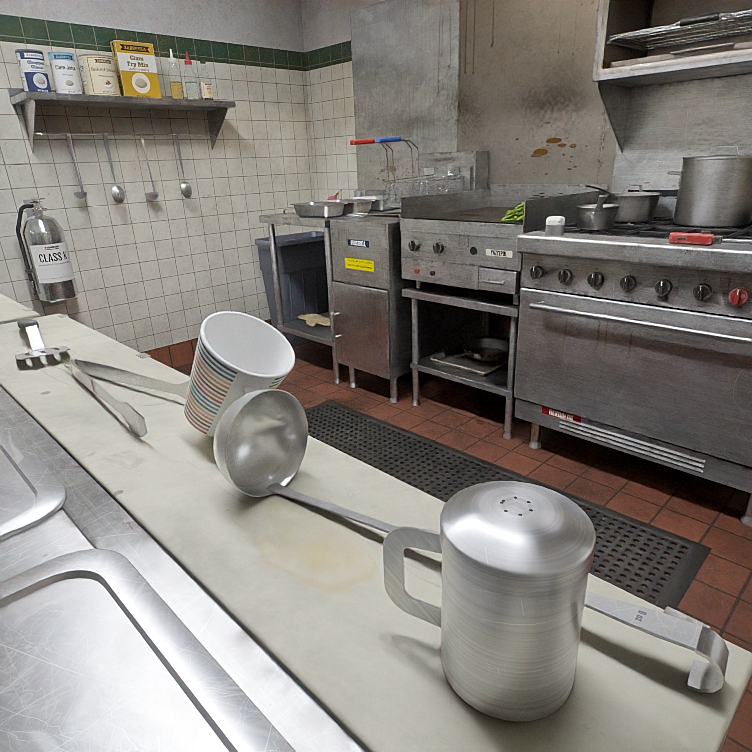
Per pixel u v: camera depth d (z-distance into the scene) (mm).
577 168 2529
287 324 3358
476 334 3146
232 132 3343
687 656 298
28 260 2752
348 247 2661
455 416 2641
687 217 1974
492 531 245
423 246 2390
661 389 1788
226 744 260
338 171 3648
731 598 1509
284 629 326
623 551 1691
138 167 3011
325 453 522
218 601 353
